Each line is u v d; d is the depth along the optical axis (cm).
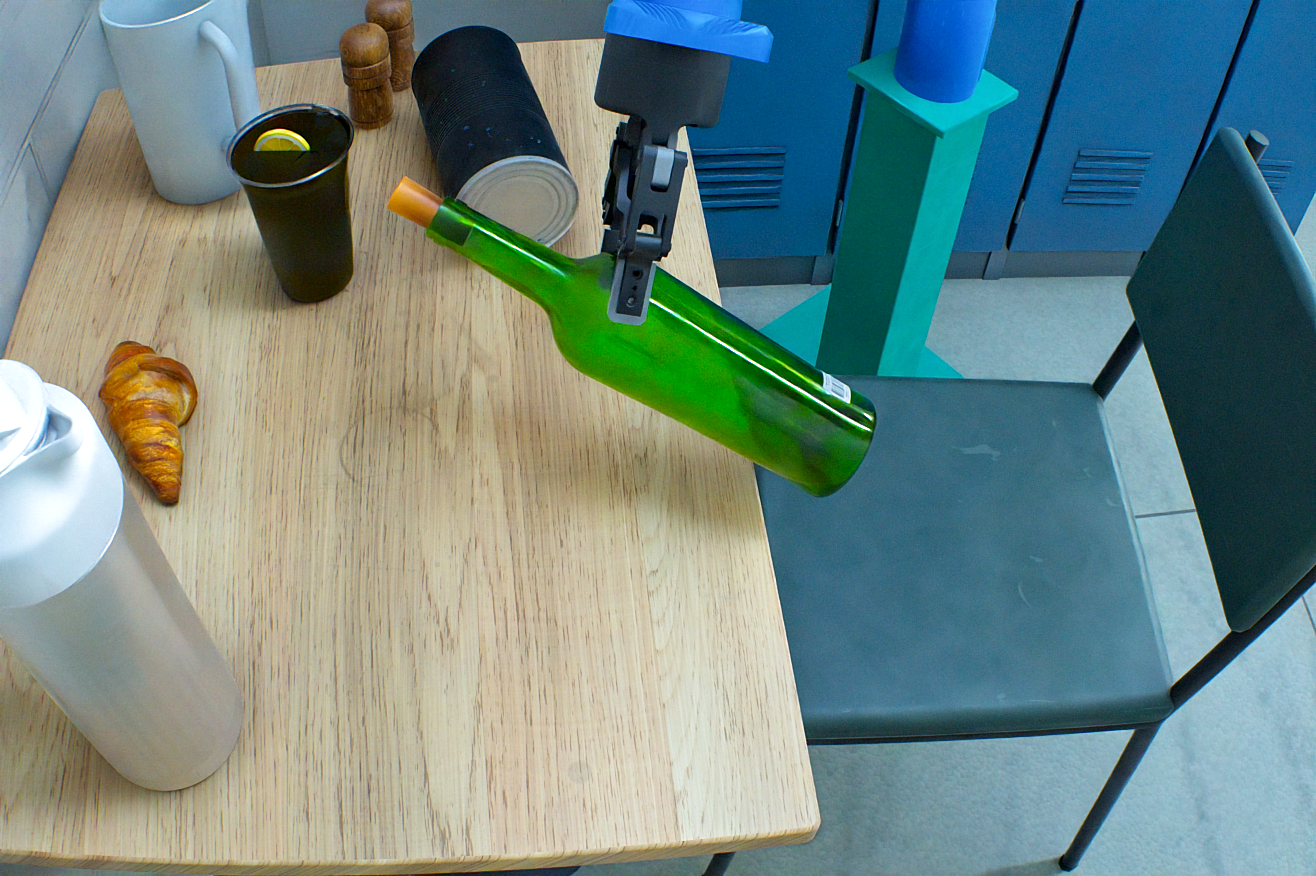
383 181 98.6
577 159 101.4
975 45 116.0
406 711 69.4
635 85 64.6
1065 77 165.8
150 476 75.9
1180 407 101.1
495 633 73.1
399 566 75.6
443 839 64.5
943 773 146.4
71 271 90.6
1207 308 97.7
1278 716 152.4
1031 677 102.2
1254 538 87.5
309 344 86.8
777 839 66.7
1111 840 140.8
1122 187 185.1
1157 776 146.6
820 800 143.5
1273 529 85.0
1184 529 172.2
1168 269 104.8
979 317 196.8
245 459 79.9
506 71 93.6
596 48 112.4
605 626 74.0
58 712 66.5
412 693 70.1
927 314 152.0
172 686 57.5
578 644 73.1
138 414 76.5
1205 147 179.5
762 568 77.3
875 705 100.0
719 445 83.2
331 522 77.3
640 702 70.9
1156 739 150.1
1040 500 114.4
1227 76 168.7
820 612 105.4
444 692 70.4
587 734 69.4
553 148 89.2
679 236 96.0
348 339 87.3
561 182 88.8
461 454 81.4
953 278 201.8
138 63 82.7
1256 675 156.6
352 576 74.9
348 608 73.4
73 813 62.4
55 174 98.0
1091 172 182.0
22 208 90.2
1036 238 193.1
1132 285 111.6
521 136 87.7
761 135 169.4
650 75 64.2
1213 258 97.0
